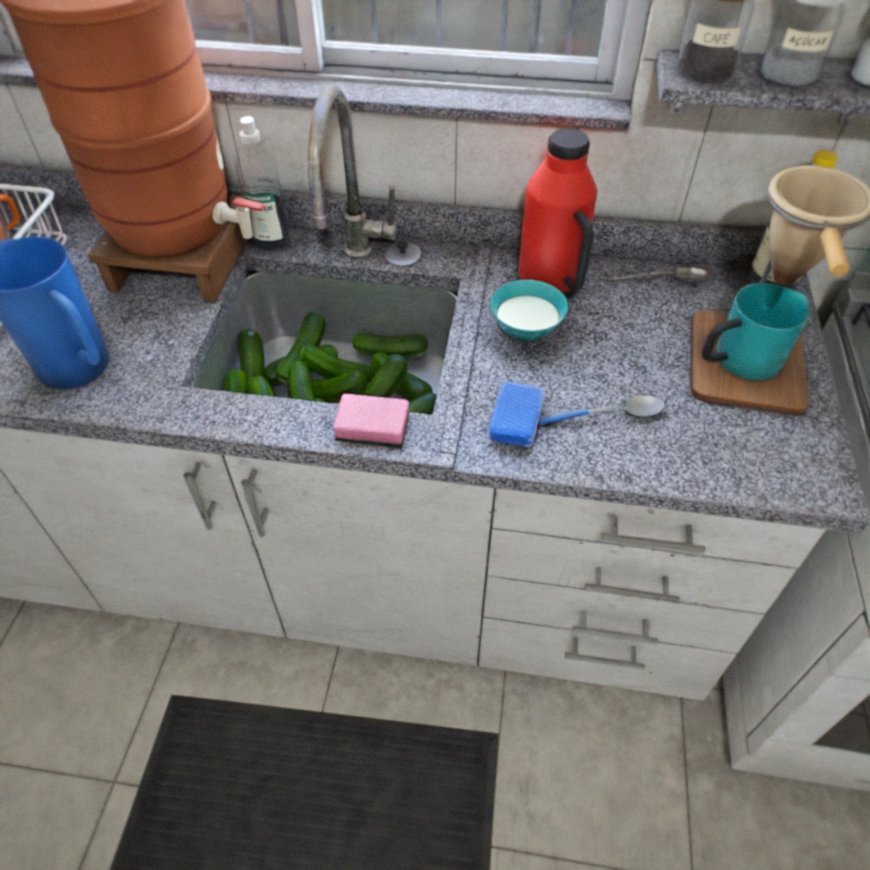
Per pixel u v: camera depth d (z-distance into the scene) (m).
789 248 1.001
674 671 1.521
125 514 1.385
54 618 1.870
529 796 1.600
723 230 1.321
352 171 1.277
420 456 1.084
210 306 1.309
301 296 1.445
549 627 1.464
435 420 1.138
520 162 1.307
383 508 1.238
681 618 1.357
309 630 1.648
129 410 1.155
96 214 1.223
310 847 1.536
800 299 1.135
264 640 1.828
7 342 1.253
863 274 1.249
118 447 1.223
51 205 1.380
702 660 1.466
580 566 1.278
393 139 1.312
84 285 1.347
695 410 1.147
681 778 1.622
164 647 1.819
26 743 1.680
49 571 1.623
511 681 1.759
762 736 1.421
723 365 1.179
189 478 1.182
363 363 1.471
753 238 1.318
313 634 1.661
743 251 1.340
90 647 1.821
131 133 1.083
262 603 1.582
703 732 1.683
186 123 1.122
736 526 1.125
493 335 1.257
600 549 1.229
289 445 1.098
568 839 1.548
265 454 1.117
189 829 1.560
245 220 1.246
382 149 1.329
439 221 1.390
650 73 1.164
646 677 1.562
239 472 1.223
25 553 1.574
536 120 1.221
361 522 1.281
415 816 1.570
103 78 1.022
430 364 1.468
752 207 1.305
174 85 1.078
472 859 1.519
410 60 1.284
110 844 1.550
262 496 1.267
